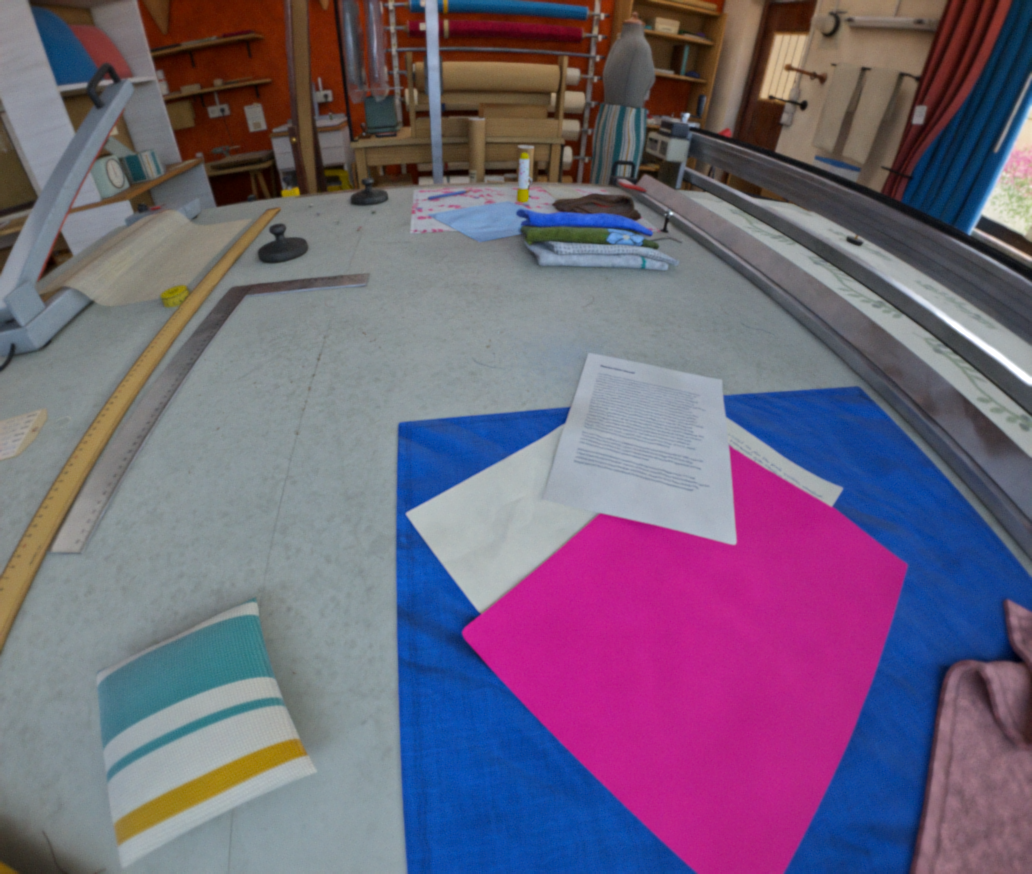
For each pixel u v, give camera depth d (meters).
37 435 0.341
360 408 0.383
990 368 0.405
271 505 0.302
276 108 2.882
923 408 0.392
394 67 2.838
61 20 0.982
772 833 0.163
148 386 0.401
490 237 0.711
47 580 0.237
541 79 1.743
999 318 0.380
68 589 0.235
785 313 0.570
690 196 1.068
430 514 0.302
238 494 0.307
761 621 0.247
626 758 0.194
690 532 0.292
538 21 2.758
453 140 1.900
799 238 0.701
